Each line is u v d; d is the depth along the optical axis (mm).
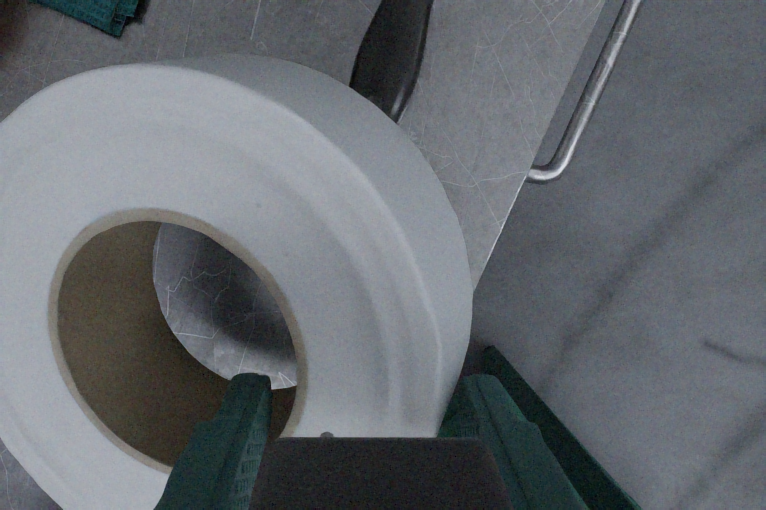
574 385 1241
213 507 139
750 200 1224
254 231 182
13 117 193
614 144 1228
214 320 347
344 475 87
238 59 205
